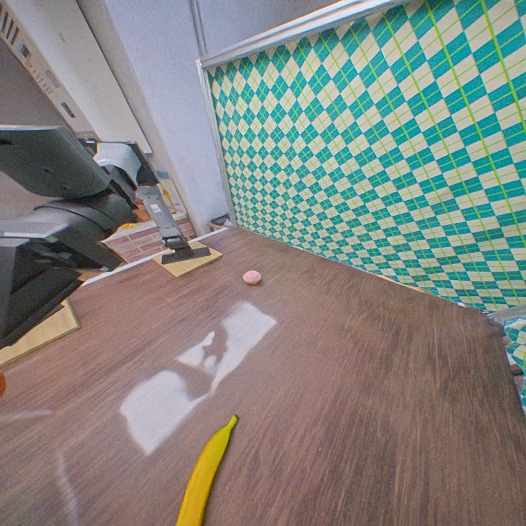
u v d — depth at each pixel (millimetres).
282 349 372
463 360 355
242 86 430
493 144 271
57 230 123
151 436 261
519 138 255
